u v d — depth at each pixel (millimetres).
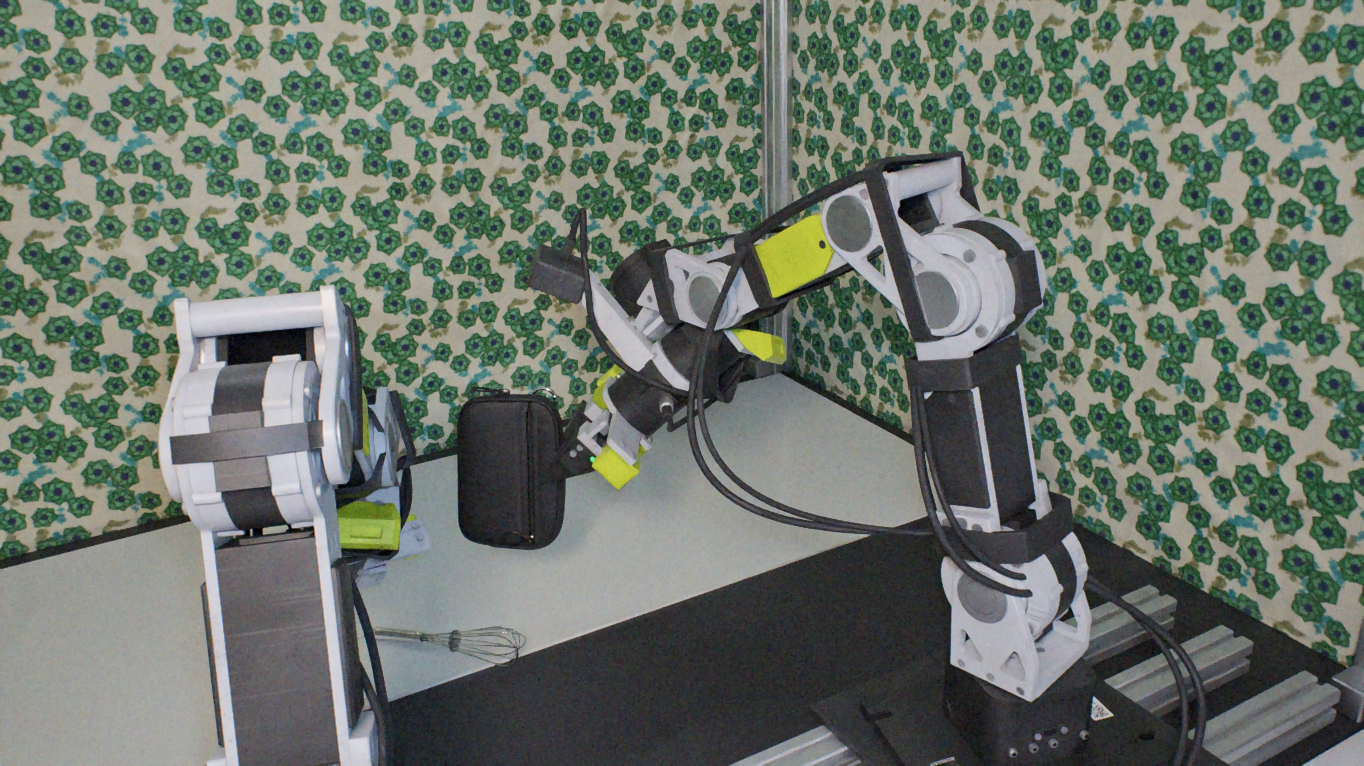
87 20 1025
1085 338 1059
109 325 1116
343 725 524
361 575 859
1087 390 1070
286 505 503
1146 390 1008
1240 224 890
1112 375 1039
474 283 1295
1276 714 798
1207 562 990
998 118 1096
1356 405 838
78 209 1070
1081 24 984
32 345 1087
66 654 969
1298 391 877
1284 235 859
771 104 1388
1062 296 1073
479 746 843
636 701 885
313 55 1130
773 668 918
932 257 663
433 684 912
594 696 893
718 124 1389
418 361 1291
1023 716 718
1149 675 850
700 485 1222
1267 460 915
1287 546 916
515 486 934
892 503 1168
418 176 1223
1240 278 901
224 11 1078
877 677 845
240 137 1121
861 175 677
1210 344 939
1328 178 820
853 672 909
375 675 587
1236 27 857
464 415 924
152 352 1144
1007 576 689
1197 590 1001
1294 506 902
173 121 1086
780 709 870
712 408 1420
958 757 747
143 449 1170
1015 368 715
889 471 1237
